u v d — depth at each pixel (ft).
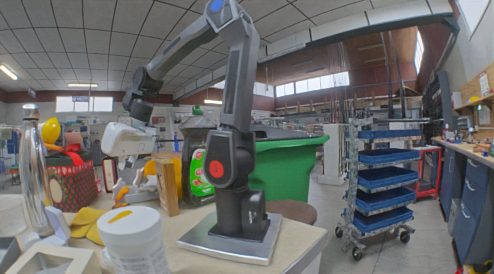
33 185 0.518
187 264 0.706
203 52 13.942
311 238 0.919
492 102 2.542
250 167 1.033
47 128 0.877
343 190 9.730
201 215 1.298
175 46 1.121
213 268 0.694
